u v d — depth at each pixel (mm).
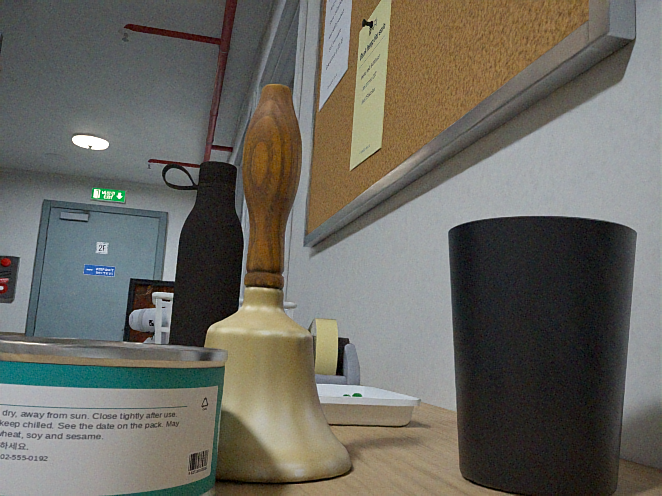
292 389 245
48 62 3261
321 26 1271
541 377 228
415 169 642
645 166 339
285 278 1476
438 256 605
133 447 159
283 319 259
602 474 228
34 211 5544
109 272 5587
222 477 219
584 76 401
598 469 227
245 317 255
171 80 3393
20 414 151
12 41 3044
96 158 5051
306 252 1277
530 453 226
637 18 357
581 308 229
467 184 557
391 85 763
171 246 5772
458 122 542
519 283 233
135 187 5770
